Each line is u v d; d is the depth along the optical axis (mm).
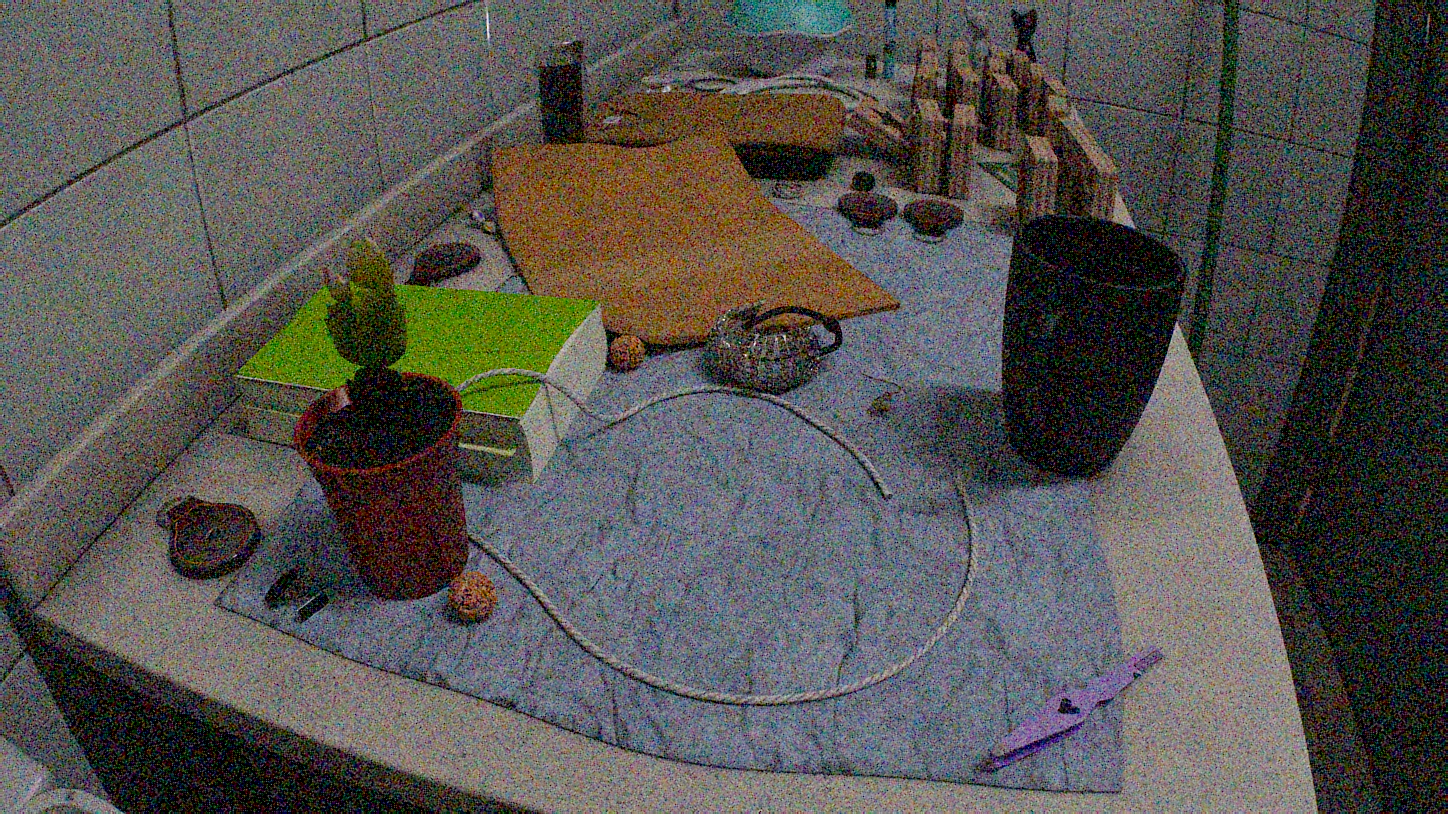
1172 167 1279
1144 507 407
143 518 405
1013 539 391
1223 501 407
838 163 828
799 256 635
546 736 309
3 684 345
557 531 402
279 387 440
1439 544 1021
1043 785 281
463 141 751
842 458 445
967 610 356
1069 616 349
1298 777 266
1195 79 1190
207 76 459
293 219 576
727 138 765
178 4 416
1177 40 1166
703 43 1374
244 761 461
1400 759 1009
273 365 452
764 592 369
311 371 445
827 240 670
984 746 298
